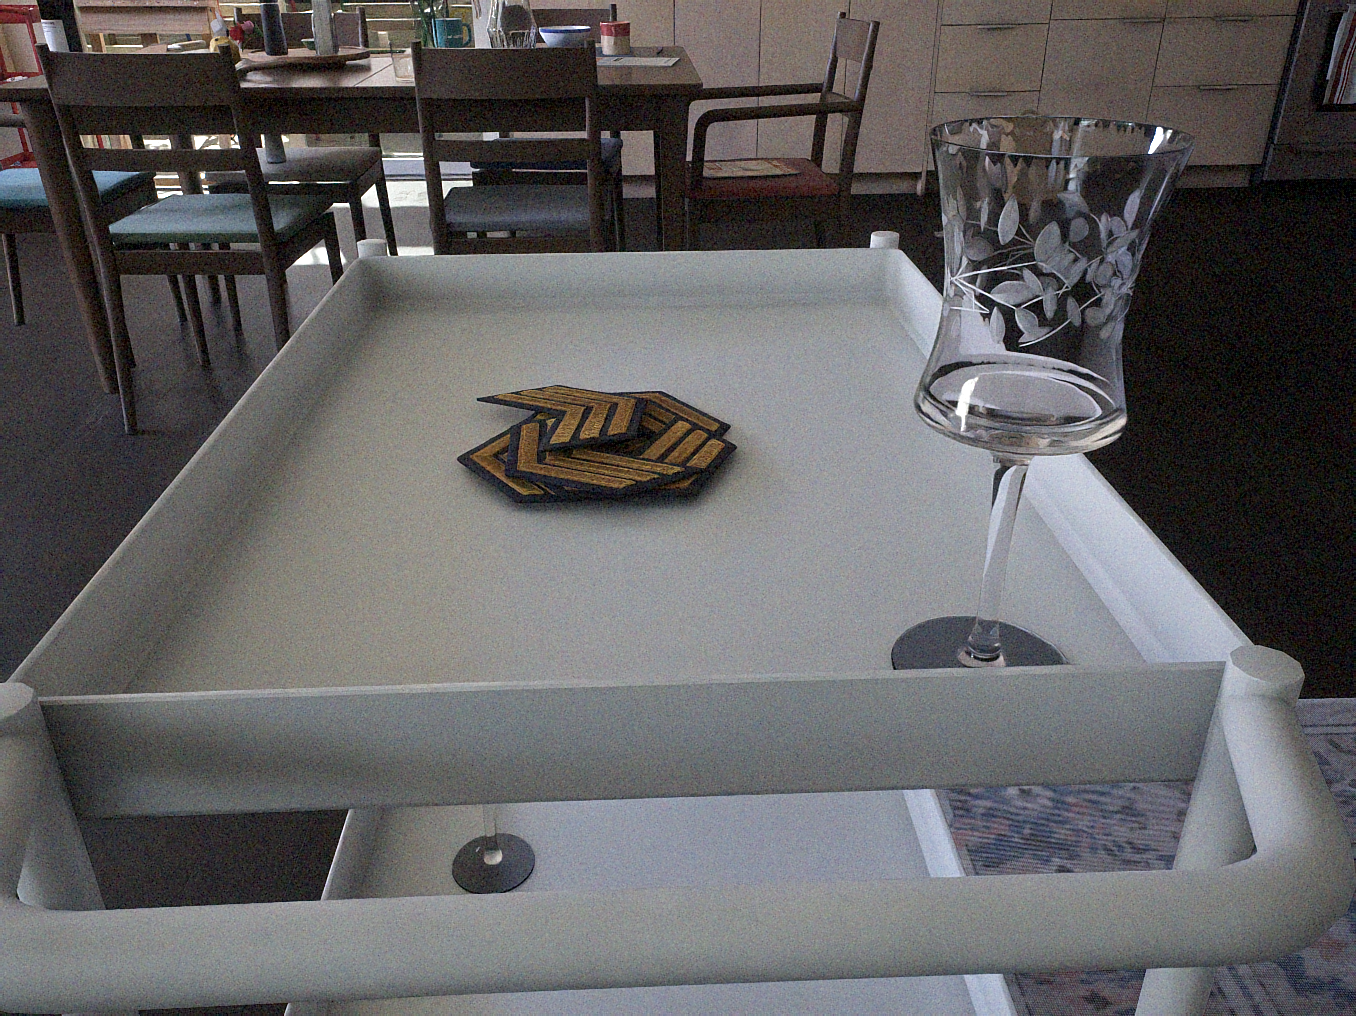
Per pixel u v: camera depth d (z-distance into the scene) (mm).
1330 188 5087
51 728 361
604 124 2661
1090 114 4901
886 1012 683
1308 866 268
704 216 2995
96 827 1495
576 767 377
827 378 723
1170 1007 417
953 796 1529
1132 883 261
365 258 846
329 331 752
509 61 2386
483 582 497
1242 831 376
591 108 2471
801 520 548
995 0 4678
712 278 865
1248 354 3126
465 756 373
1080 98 4869
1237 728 342
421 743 370
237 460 572
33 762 333
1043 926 254
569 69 2414
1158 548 442
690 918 253
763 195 2970
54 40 2549
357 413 675
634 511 558
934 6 4677
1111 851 1438
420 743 370
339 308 779
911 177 5061
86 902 377
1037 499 564
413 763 374
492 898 258
